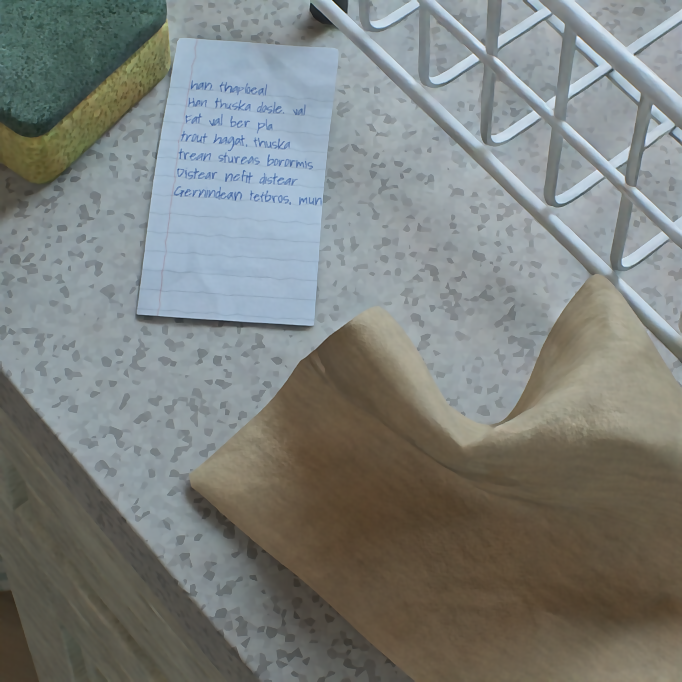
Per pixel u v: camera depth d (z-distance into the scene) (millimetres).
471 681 544
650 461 532
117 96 631
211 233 620
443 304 611
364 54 662
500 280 617
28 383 592
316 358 550
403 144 643
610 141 646
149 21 623
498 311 611
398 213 629
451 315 609
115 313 606
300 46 659
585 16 511
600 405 530
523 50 665
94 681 1007
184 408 590
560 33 645
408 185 634
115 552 734
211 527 570
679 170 641
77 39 618
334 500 569
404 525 566
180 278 611
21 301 607
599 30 509
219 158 635
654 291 617
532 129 648
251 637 553
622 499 541
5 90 606
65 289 610
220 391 593
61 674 1033
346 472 577
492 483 537
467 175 637
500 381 598
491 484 539
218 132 641
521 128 619
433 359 601
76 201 627
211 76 653
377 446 580
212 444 584
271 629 554
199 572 562
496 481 534
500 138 615
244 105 647
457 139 616
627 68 504
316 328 605
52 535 838
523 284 616
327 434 583
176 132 640
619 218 562
